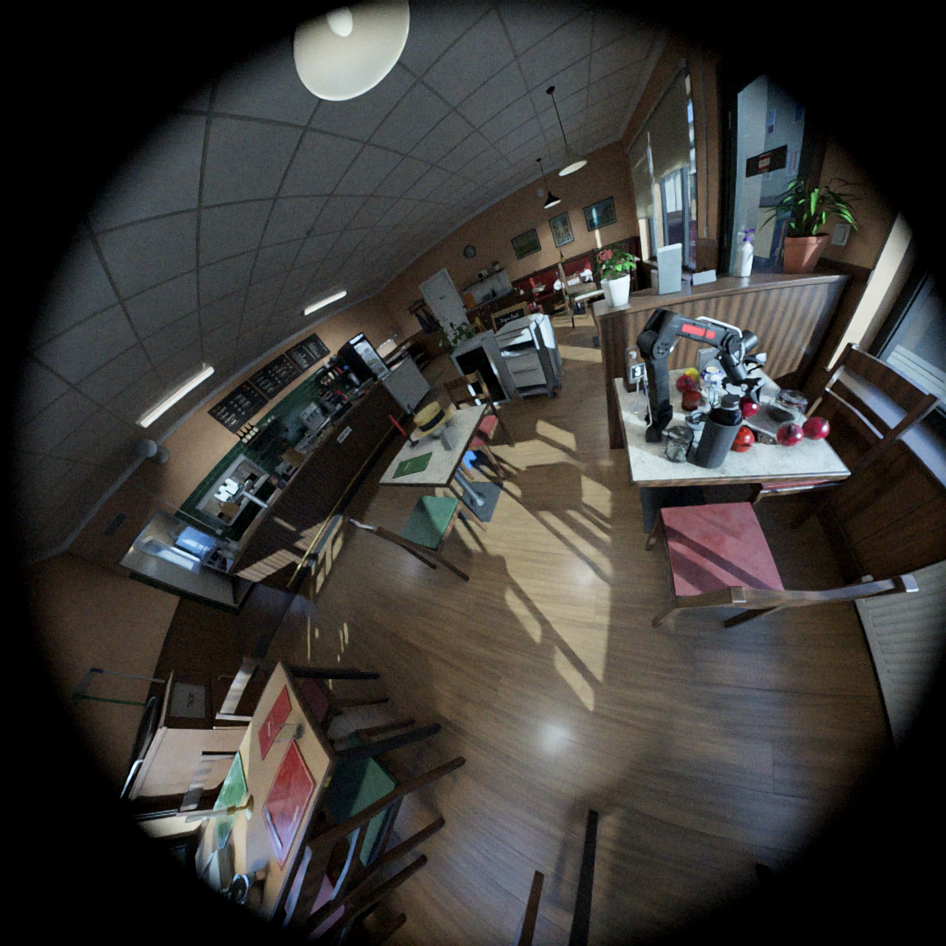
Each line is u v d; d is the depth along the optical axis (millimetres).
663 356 468
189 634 1687
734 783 379
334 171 976
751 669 575
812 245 383
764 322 648
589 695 823
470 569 1568
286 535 2324
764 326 660
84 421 744
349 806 505
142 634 1173
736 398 401
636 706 712
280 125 475
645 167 1670
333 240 1860
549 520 1533
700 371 748
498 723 887
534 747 761
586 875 265
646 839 382
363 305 5285
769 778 331
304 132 582
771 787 311
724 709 547
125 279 496
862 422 385
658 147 1229
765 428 519
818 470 374
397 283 5262
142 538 2626
